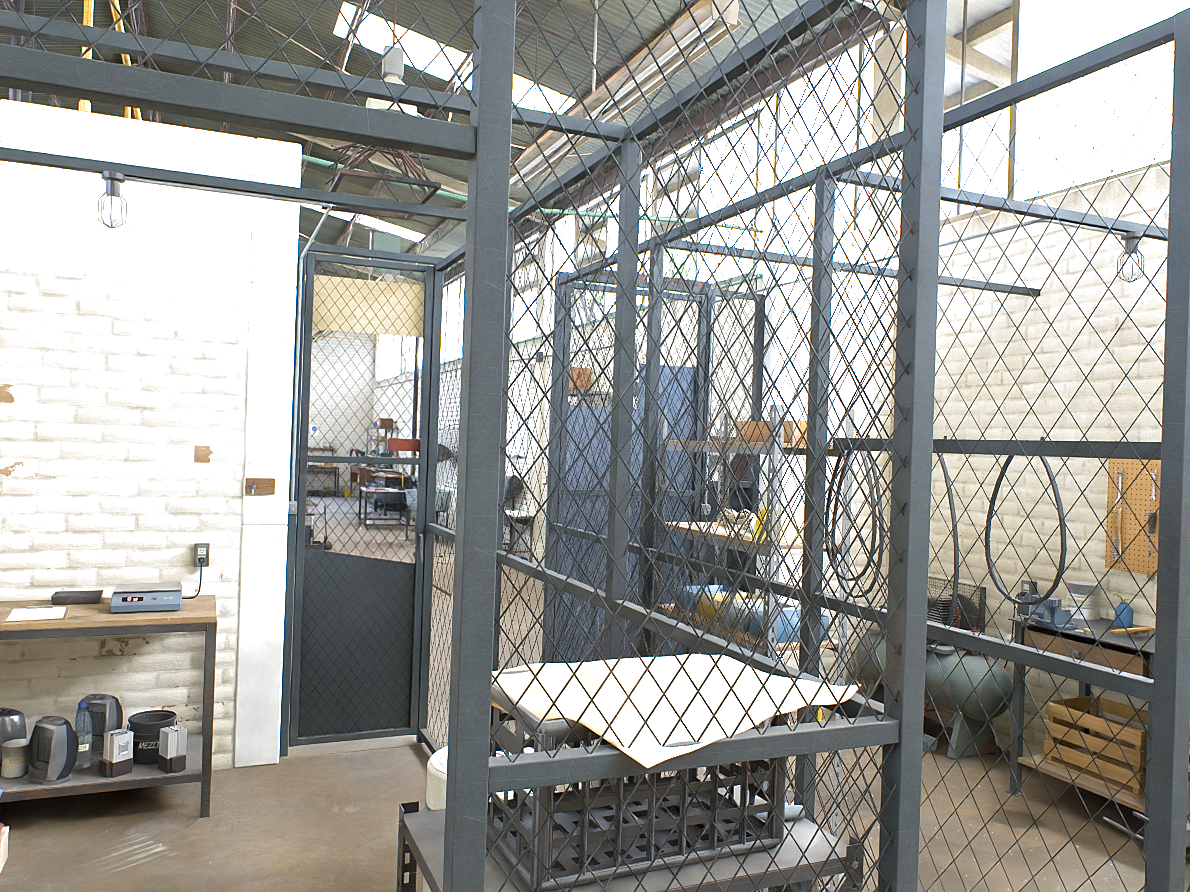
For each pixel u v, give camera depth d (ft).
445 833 4.335
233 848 12.024
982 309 18.130
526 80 29.536
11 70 3.506
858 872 5.402
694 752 4.727
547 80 29.070
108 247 14.102
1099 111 16.130
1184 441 6.199
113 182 10.829
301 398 15.673
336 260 15.807
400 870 5.670
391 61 21.137
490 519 4.264
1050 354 16.641
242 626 14.890
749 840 5.366
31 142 13.658
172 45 7.402
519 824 5.037
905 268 5.284
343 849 12.110
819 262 9.967
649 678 5.956
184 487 14.544
